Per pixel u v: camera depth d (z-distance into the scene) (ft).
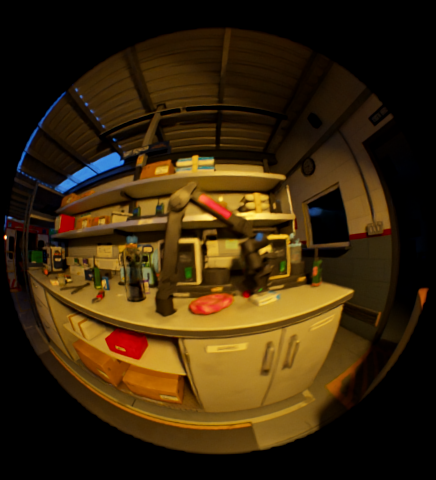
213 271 1.908
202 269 2.106
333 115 2.168
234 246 3.481
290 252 8.100
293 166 6.353
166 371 1.278
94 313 0.912
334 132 2.679
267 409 0.950
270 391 1.010
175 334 0.957
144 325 0.949
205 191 3.563
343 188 3.366
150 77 1.918
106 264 3.109
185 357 1.103
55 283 1.105
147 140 3.538
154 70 1.570
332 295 1.172
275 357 1.078
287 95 3.225
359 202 2.708
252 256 1.533
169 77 2.317
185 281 1.825
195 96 3.899
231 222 1.516
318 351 1.094
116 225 2.429
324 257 4.911
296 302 1.282
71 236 2.747
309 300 1.243
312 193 5.416
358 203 2.765
